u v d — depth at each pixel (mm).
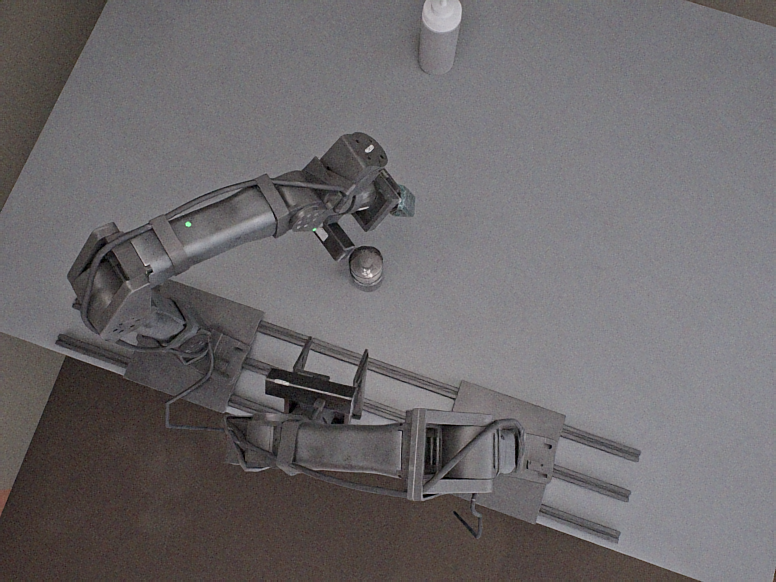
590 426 1164
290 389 903
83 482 1871
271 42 1328
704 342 1199
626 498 1118
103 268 778
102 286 770
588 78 1315
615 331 1202
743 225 1249
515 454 996
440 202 1255
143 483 1872
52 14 1468
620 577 1825
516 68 1319
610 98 1306
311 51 1324
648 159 1278
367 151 870
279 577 1819
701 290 1220
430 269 1226
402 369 1164
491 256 1232
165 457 1888
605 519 1129
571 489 1140
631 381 1182
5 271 1219
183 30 1333
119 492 1866
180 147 1276
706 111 1301
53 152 1272
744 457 1154
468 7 1349
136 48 1323
